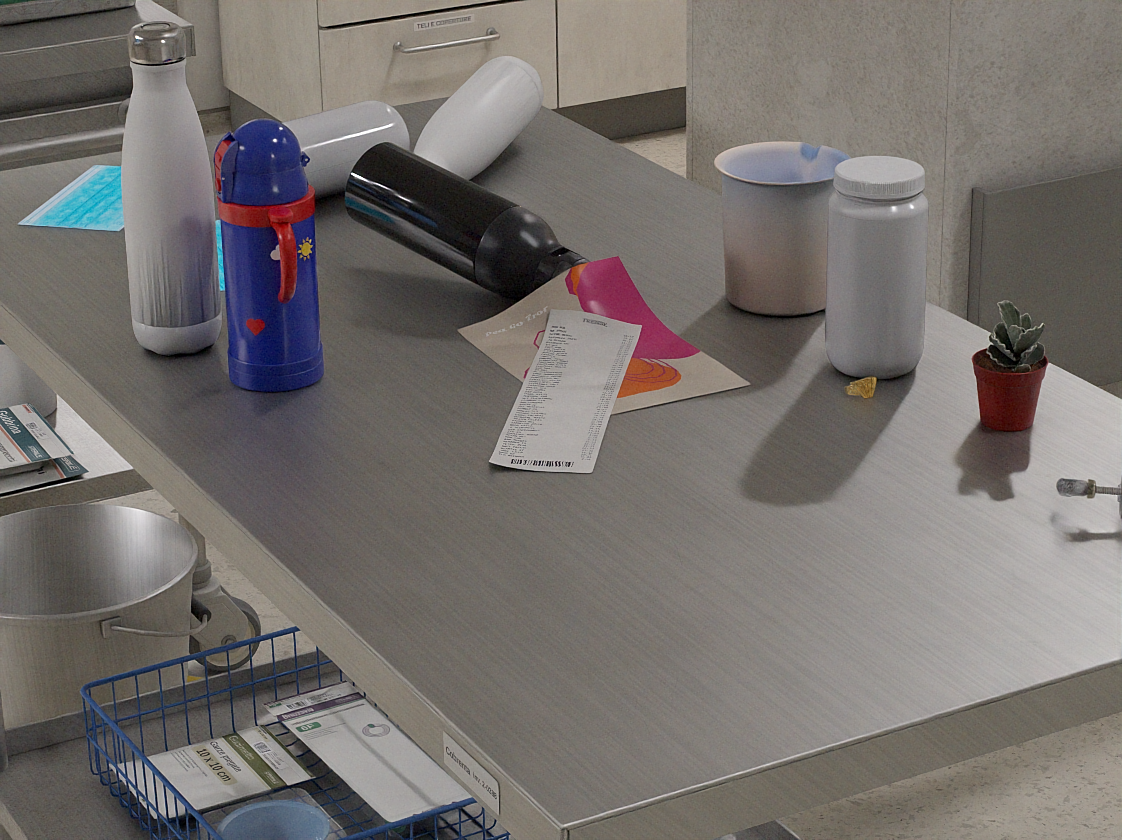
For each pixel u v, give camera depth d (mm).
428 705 1657
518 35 5442
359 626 1745
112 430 2098
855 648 1708
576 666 1692
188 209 2128
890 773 1628
